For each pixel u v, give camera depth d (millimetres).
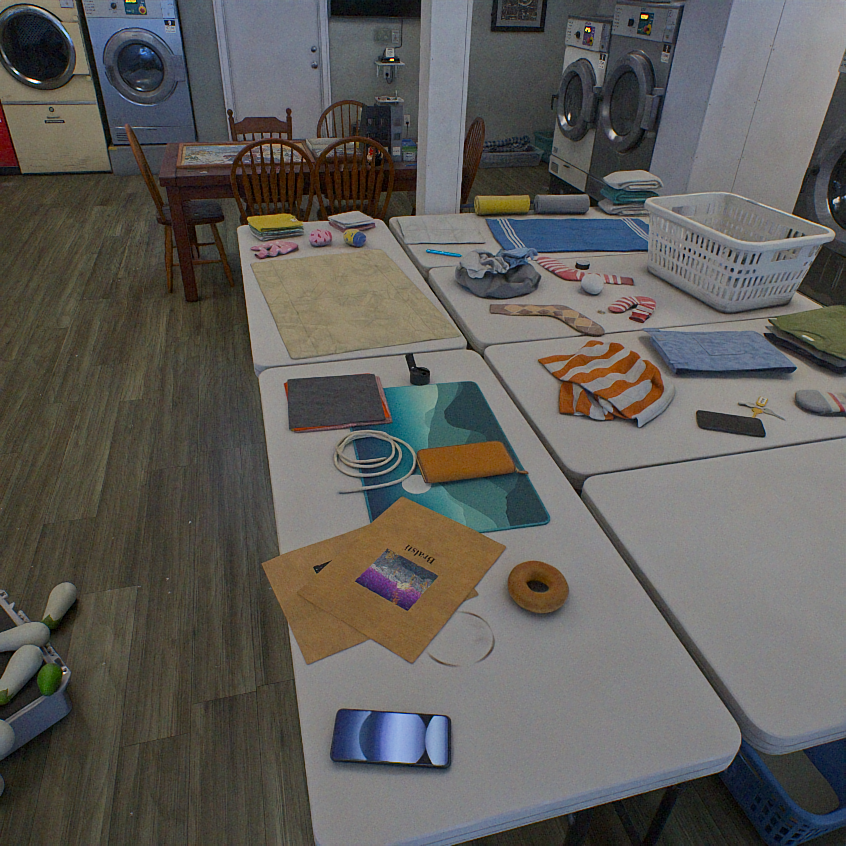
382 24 6732
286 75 6789
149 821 1618
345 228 2703
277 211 4227
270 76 6758
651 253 2387
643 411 1600
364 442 1495
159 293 4226
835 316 2009
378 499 1334
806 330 1934
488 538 1252
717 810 1679
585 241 2682
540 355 1873
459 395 1675
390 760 886
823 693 1001
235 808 1649
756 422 1602
